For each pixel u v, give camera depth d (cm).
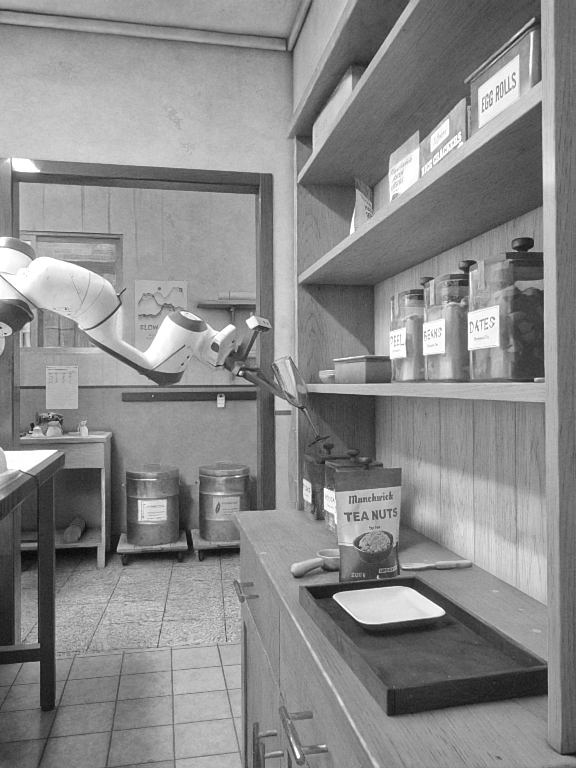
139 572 378.5
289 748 101.2
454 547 124.6
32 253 133.2
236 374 145.5
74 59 265.1
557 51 57.1
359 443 169.9
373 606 91.7
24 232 425.0
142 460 436.5
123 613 310.6
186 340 144.8
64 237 434.1
